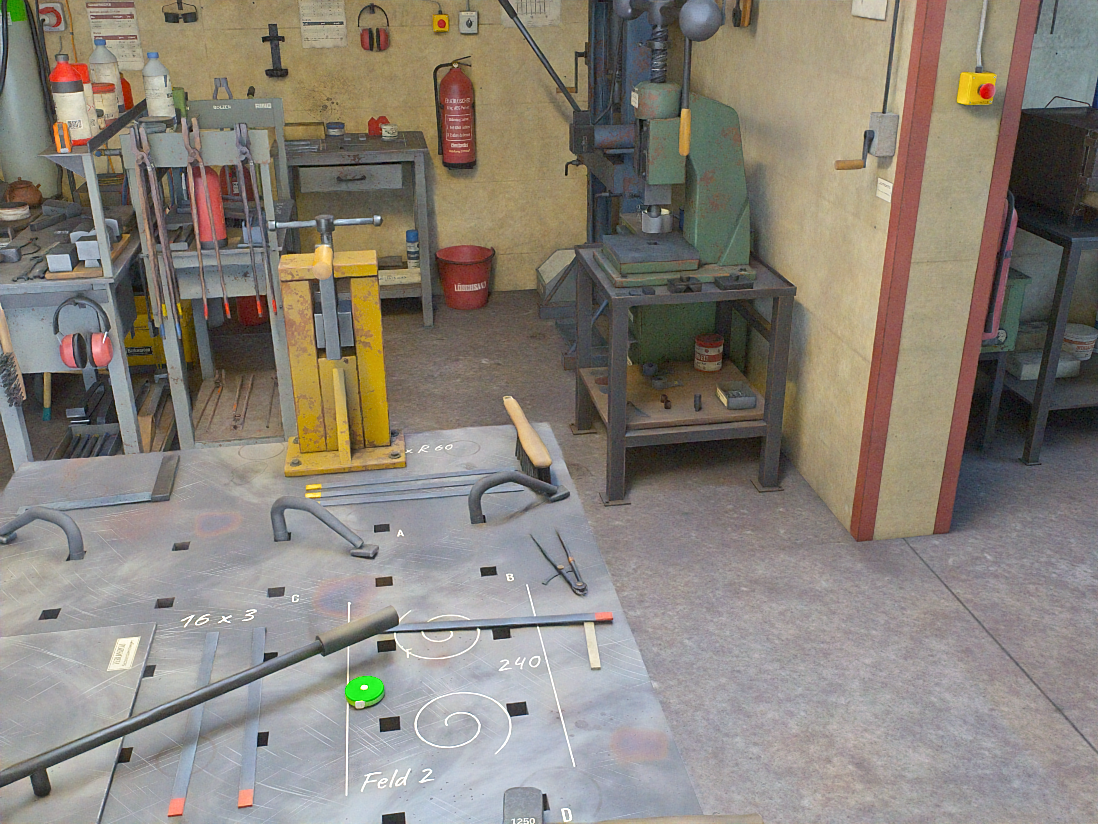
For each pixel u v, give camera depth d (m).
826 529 3.302
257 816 1.167
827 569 3.094
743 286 3.249
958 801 2.263
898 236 2.838
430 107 5.117
